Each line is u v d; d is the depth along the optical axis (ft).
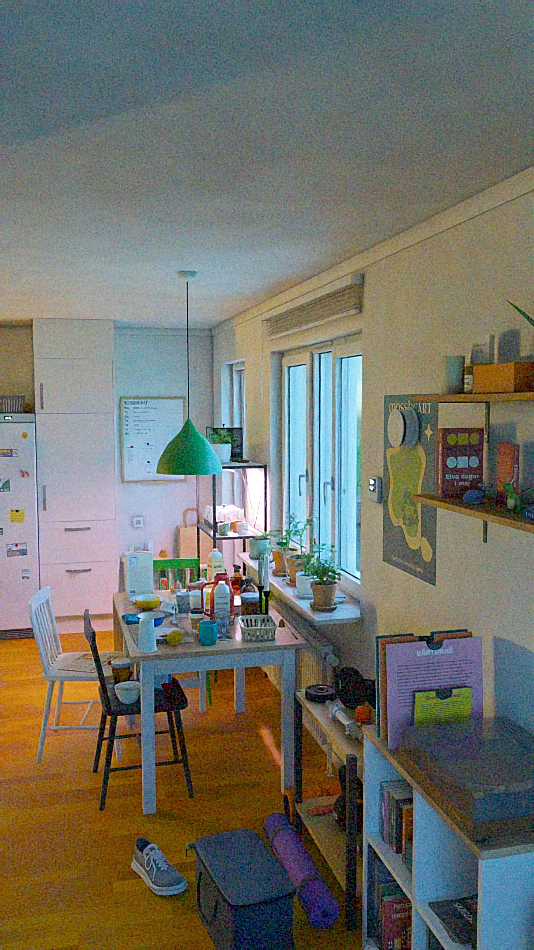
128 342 22.538
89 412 20.495
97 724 15.038
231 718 15.302
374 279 11.229
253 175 7.600
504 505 7.620
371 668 11.700
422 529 9.919
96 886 9.978
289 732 12.152
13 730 14.775
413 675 7.982
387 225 9.749
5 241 10.619
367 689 10.141
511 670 8.015
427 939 7.470
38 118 6.069
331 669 12.980
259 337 17.744
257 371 18.000
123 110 5.910
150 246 10.990
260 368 17.724
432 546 9.661
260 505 18.033
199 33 4.688
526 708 7.769
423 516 9.882
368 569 11.719
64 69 5.184
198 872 9.395
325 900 9.118
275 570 15.103
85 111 5.927
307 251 11.390
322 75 5.294
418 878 7.467
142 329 22.554
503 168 7.402
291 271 13.099
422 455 9.868
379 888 8.380
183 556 22.520
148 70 5.205
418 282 9.863
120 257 11.801
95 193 8.226
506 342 7.957
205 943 8.915
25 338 21.858
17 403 21.024
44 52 4.933
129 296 16.049
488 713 8.474
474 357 8.138
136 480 22.869
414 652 7.982
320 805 11.047
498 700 8.271
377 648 8.201
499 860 6.224
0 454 19.898
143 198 8.432
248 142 6.642
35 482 20.166
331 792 11.515
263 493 17.737
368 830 8.659
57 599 20.683
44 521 20.444
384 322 10.922
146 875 10.024
